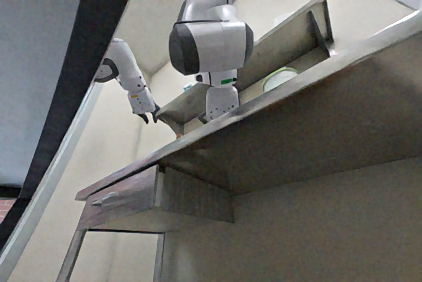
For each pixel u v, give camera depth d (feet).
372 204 1.804
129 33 6.419
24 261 3.121
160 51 6.987
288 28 2.727
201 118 1.864
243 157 1.654
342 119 1.235
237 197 2.709
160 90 6.544
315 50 2.995
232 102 1.711
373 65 0.893
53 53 0.884
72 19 0.768
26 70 0.957
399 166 1.809
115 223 2.030
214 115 1.773
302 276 1.894
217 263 2.485
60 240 3.518
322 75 0.947
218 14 1.285
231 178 2.094
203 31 1.127
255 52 3.008
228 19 1.203
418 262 1.535
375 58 0.863
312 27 2.739
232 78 1.569
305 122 1.245
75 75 0.846
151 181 1.584
